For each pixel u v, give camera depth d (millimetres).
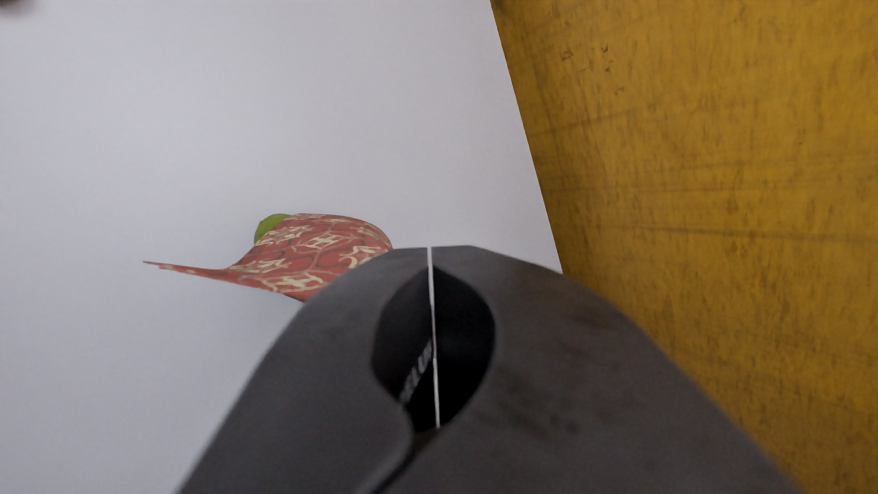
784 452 526
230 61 303
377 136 387
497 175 495
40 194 251
